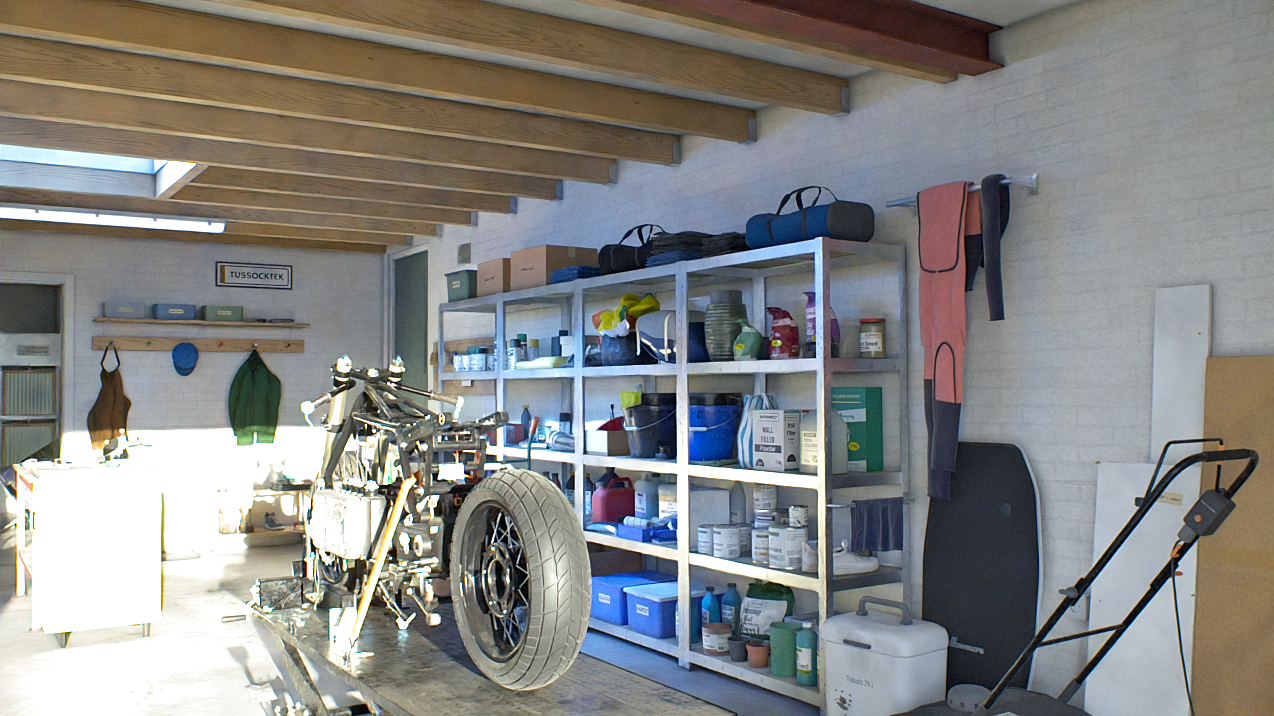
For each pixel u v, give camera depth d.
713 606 4.883
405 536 3.505
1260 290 3.133
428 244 8.336
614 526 5.334
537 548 2.862
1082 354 3.620
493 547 3.112
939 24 3.802
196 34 3.676
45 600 5.128
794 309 4.825
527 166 5.764
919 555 4.205
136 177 6.370
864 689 3.694
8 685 4.502
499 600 3.063
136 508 5.362
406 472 3.532
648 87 4.672
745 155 5.124
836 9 3.522
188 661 4.905
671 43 4.040
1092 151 3.595
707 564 4.591
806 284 4.761
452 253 7.955
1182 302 3.308
